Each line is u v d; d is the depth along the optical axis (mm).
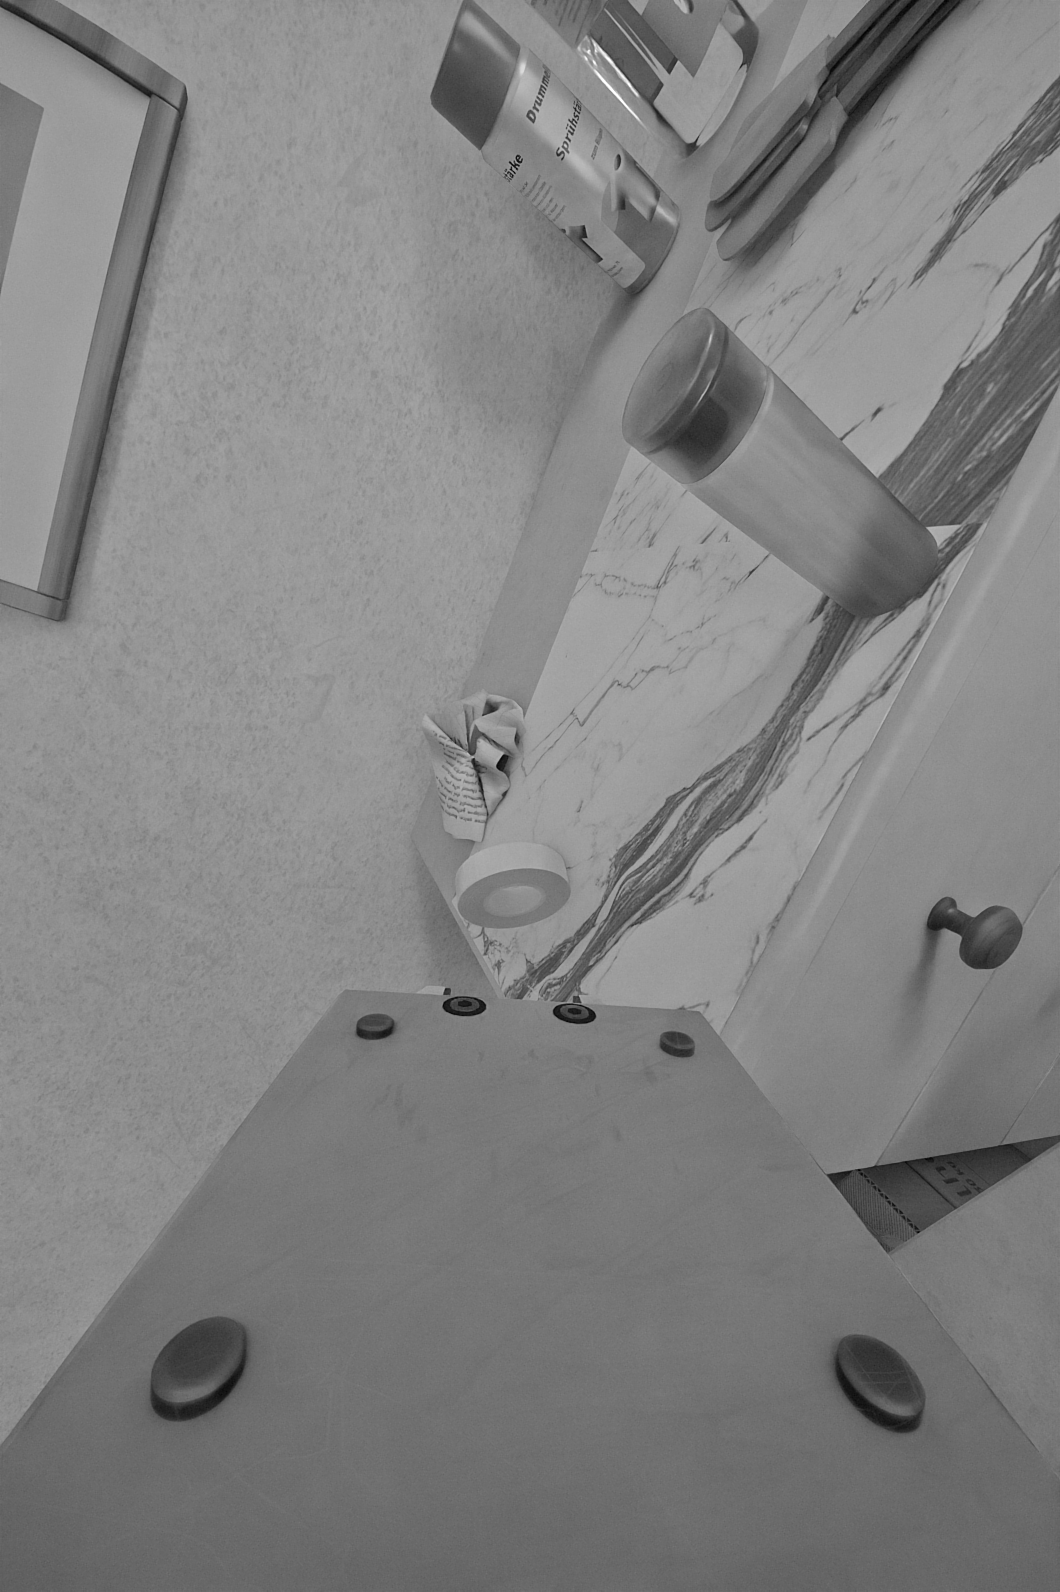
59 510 442
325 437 510
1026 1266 254
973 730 250
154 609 502
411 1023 97
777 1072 283
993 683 244
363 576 562
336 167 451
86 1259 699
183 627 515
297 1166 62
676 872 289
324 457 514
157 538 485
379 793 647
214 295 448
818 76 303
